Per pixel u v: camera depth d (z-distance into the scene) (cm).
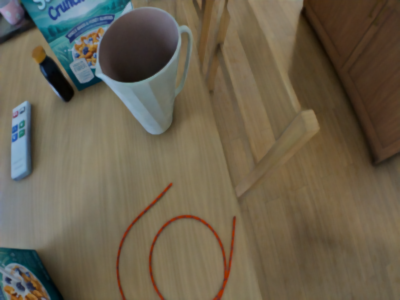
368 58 108.2
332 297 98.6
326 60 149.0
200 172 43.7
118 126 47.0
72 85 51.0
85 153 45.1
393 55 90.6
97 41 41.3
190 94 49.4
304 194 117.2
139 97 30.3
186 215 40.7
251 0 44.2
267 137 128.3
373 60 104.8
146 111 35.1
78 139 46.2
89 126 47.2
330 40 137.8
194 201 41.9
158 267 38.1
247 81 141.0
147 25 34.3
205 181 43.1
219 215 41.0
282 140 39.2
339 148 125.9
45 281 34.1
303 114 32.6
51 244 38.9
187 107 48.3
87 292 36.3
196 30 156.0
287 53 149.7
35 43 57.2
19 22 58.9
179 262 38.4
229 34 154.7
